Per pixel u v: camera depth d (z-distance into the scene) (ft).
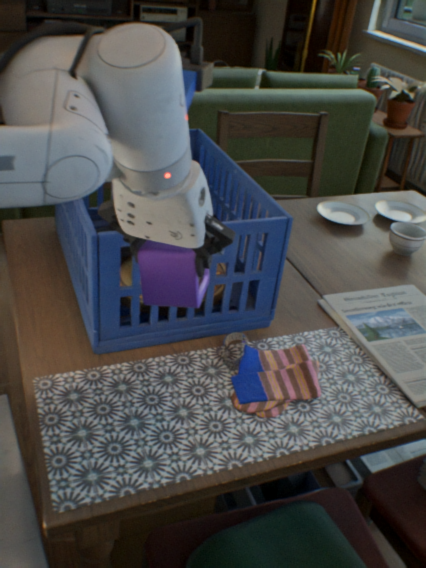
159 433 2.725
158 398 2.924
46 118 1.292
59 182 1.341
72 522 2.301
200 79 1.892
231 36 17.074
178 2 16.124
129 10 15.905
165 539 3.265
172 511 4.177
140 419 2.789
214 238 2.095
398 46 11.798
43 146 1.261
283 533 3.125
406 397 3.119
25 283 3.698
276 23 16.601
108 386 2.962
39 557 2.453
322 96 9.108
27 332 3.277
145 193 1.811
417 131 10.440
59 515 2.310
